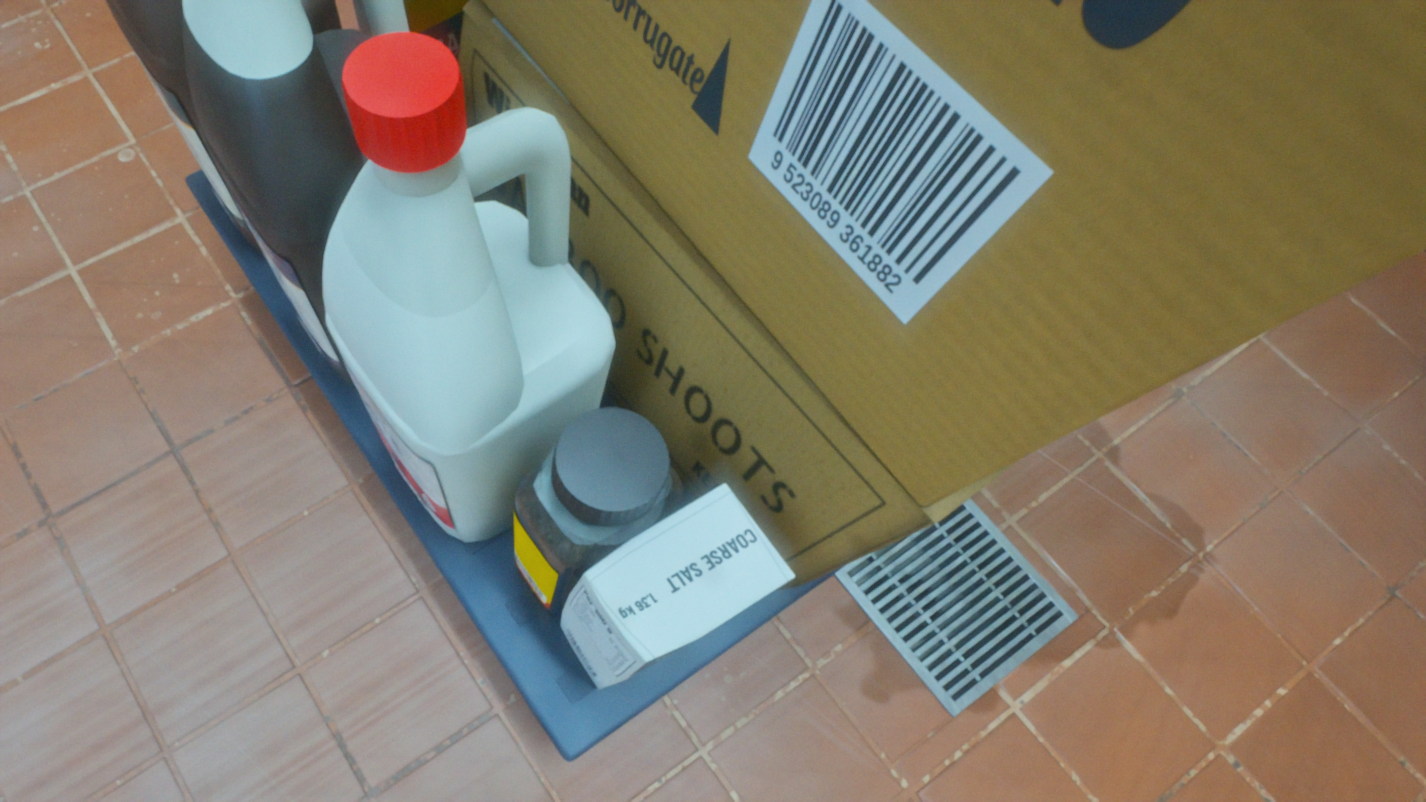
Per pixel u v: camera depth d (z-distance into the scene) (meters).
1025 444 0.221
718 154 0.271
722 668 0.580
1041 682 0.584
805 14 0.206
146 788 0.541
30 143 0.737
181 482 0.620
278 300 0.522
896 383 0.255
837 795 0.552
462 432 0.293
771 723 0.568
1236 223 0.146
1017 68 0.165
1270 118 0.133
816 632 0.591
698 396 0.388
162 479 0.621
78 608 0.583
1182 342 0.166
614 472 0.269
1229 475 0.646
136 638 0.577
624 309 0.402
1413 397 0.676
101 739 0.551
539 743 0.558
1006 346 0.208
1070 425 0.204
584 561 0.297
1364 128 0.123
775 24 0.217
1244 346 0.692
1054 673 0.587
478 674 0.576
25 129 0.742
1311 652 0.595
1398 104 0.118
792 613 0.595
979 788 0.555
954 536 0.620
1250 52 0.130
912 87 0.189
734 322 0.319
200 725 0.557
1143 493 0.638
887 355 0.251
